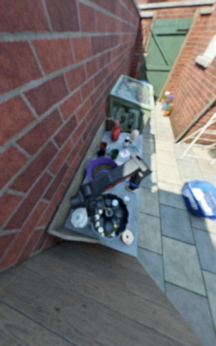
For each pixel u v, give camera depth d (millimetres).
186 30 2219
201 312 878
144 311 290
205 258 1086
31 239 361
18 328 170
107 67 776
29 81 232
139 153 904
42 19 229
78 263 435
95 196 335
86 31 404
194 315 869
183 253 1114
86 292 292
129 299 319
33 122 265
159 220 1314
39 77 253
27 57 216
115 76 1134
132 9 1226
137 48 2625
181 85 2572
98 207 622
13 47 189
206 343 791
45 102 288
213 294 937
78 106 476
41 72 255
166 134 2417
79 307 240
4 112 198
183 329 272
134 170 293
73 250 551
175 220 1310
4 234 256
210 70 1657
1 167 215
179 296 933
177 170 1783
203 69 1843
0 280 245
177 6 2570
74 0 308
